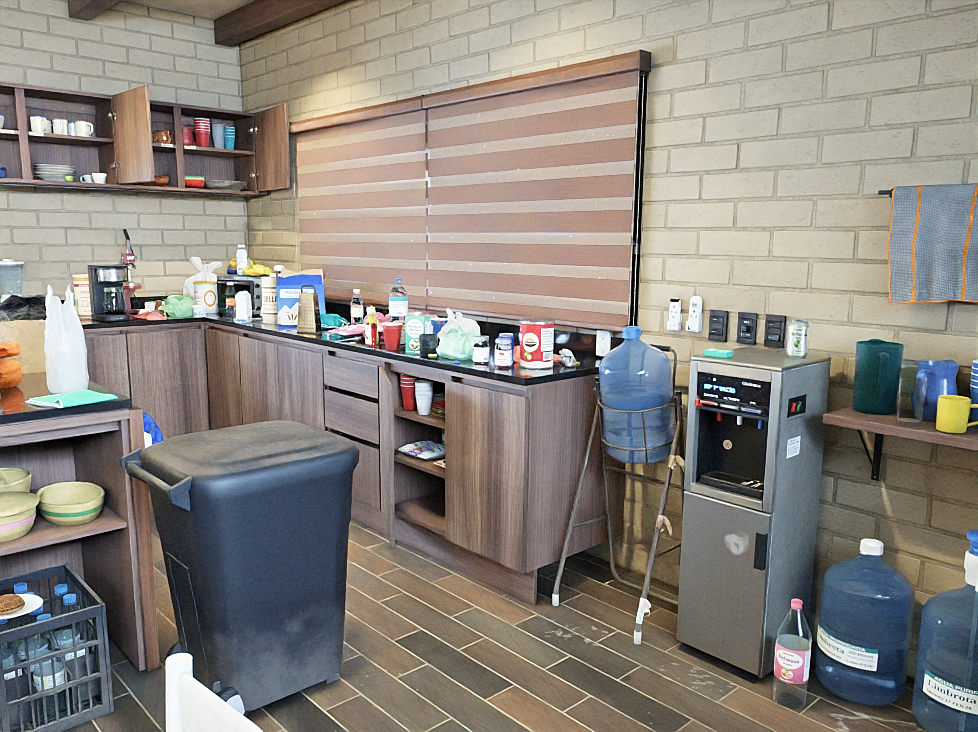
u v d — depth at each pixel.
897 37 2.408
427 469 3.463
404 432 3.720
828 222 2.625
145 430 2.655
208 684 2.363
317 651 2.445
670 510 3.231
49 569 2.551
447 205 3.979
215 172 5.510
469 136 3.801
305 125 4.844
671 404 2.826
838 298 2.629
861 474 2.636
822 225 2.641
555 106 3.380
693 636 2.711
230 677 2.278
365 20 4.406
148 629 2.560
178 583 2.365
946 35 2.310
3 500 2.343
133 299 5.241
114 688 2.489
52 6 4.721
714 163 2.909
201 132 5.166
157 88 5.189
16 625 2.835
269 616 2.303
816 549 2.783
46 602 2.558
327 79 4.754
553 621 2.957
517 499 2.992
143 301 5.287
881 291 2.523
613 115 3.160
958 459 2.410
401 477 3.744
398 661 2.665
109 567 2.707
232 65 5.510
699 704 2.435
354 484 3.854
